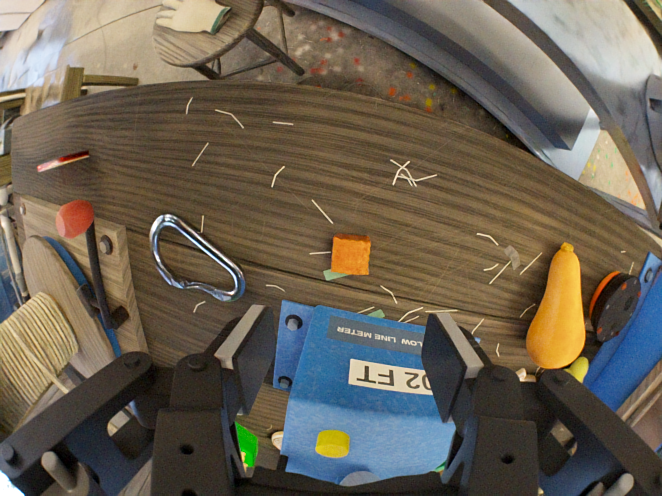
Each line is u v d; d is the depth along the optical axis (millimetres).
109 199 232
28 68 717
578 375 229
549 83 537
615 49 175
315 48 804
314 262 234
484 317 240
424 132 185
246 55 826
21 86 779
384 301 242
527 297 226
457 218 207
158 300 275
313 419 154
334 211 215
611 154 754
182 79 870
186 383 51
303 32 779
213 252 228
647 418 114
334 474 193
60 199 240
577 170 708
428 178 198
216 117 193
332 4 614
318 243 227
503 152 181
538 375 267
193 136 201
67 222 150
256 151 202
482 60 558
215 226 231
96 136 204
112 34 743
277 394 310
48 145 209
